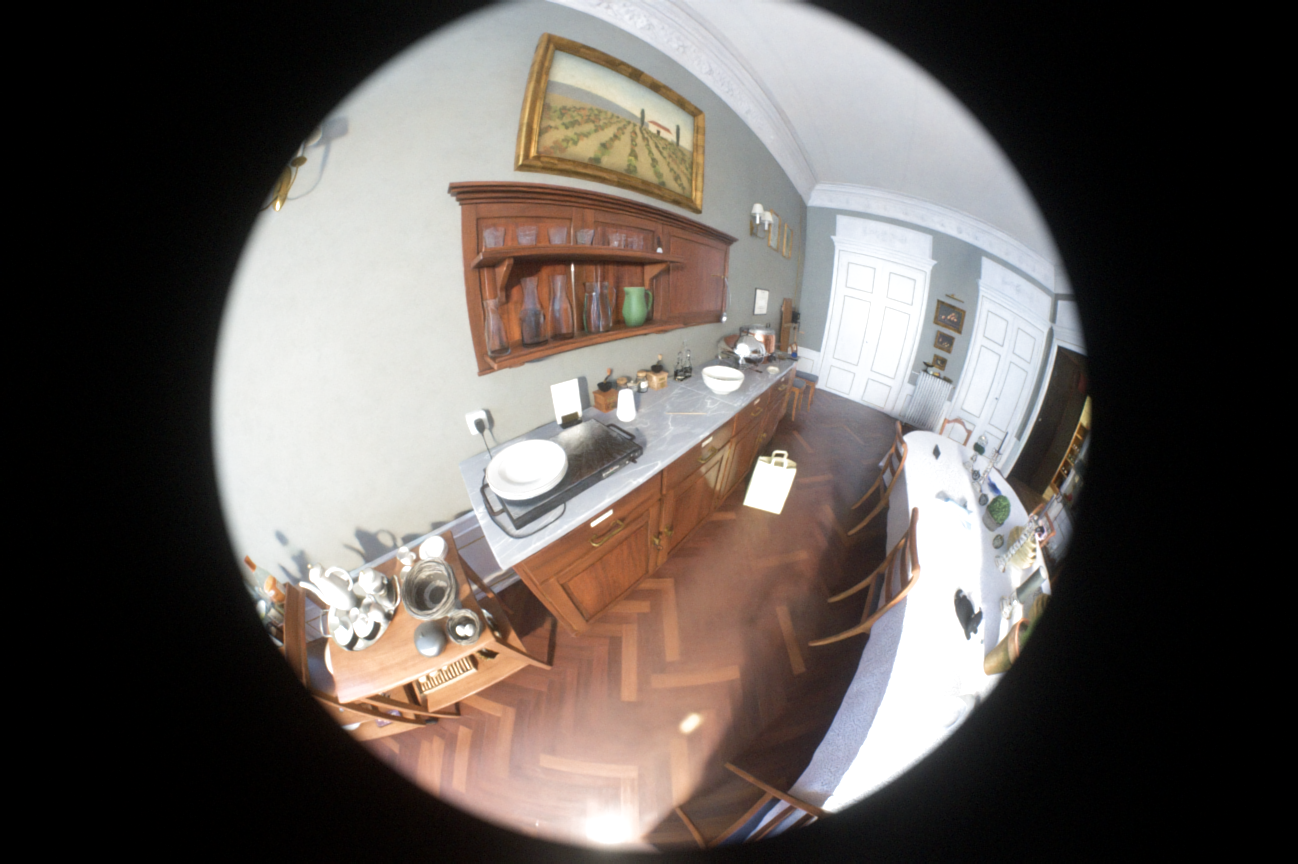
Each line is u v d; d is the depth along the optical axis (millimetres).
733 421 1295
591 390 1262
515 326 852
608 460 811
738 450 1565
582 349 1136
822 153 1607
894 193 1651
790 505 1815
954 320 1862
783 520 1689
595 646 946
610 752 425
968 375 1897
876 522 1503
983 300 1311
